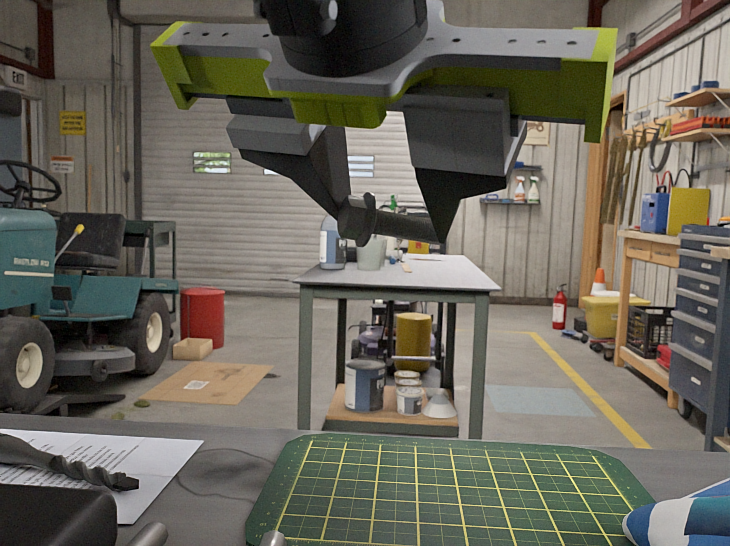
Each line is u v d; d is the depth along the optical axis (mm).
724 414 2527
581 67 209
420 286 1836
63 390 3411
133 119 6963
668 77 4659
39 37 6838
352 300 6856
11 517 288
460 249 6860
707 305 2923
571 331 5255
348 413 2647
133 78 6908
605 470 439
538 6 6540
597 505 387
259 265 6961
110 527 311
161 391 3433
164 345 3869
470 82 231
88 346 3329
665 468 453
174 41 275
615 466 447
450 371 3041
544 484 414
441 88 232
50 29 6873
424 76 232
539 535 349
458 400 3443
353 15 207
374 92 225
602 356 4576
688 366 3093
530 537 347
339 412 2656
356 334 5091
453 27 238
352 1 204
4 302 2643
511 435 2937
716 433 2537
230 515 368
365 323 4558
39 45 6847
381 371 2667
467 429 2999
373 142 6762
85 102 7000
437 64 230
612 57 216
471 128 232
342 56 222
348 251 2500
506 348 4745
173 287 3950
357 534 345
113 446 461
